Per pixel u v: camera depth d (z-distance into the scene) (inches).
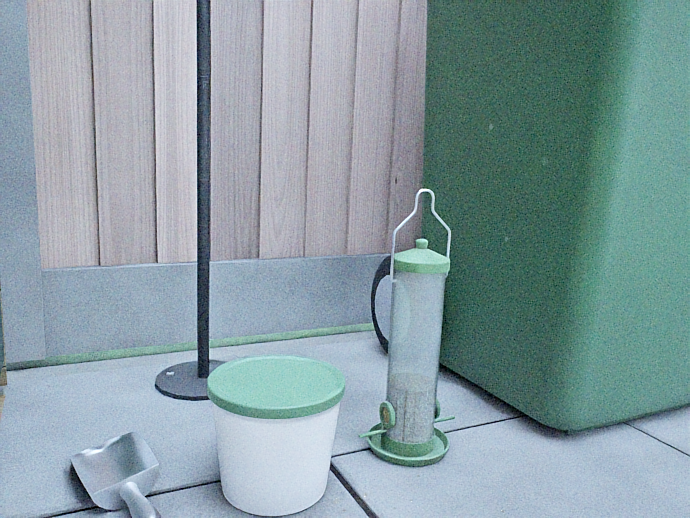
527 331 31.55
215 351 44.26
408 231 52.45
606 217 27.42
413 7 48.32
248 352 44.38
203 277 35.13
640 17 25.10
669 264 30.33
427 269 26.67
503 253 32.76
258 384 24.32
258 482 23.15
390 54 48.44
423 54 49.73
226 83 42.77
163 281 42.96
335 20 45.63
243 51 43.00
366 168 49.26
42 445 28.31
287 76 44.79
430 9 37.03
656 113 26.99
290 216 47.16
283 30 43.93
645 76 26.06
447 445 29.18
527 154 30.44
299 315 48.47
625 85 25.83
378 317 42.63
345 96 47.36
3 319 37.60
